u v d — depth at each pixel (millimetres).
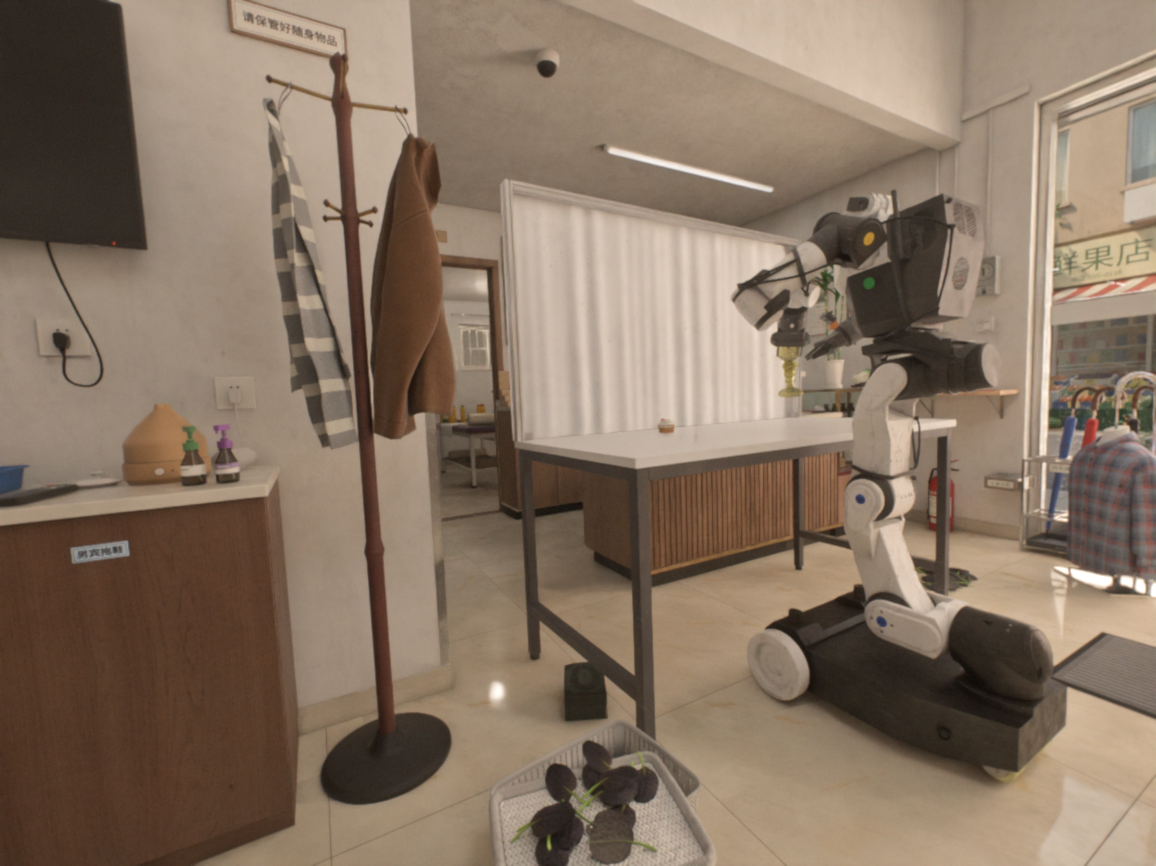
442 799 1180
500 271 4072
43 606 866
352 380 1454
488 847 1048
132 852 942
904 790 1154
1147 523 2046
